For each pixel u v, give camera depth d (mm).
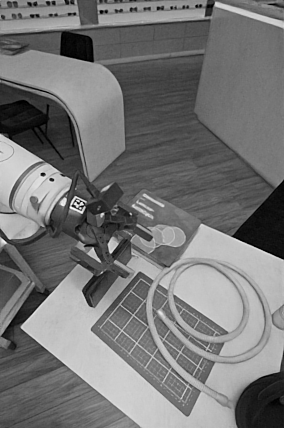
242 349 594
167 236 765
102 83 1860
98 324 626
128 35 3851
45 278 1515
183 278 718
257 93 1917
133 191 2051
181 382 545
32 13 3430
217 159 2365
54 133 2650
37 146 2480
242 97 2074
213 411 514
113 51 3940
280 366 569
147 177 2175
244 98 2056
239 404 460
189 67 4078
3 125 1755
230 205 1953
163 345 584
